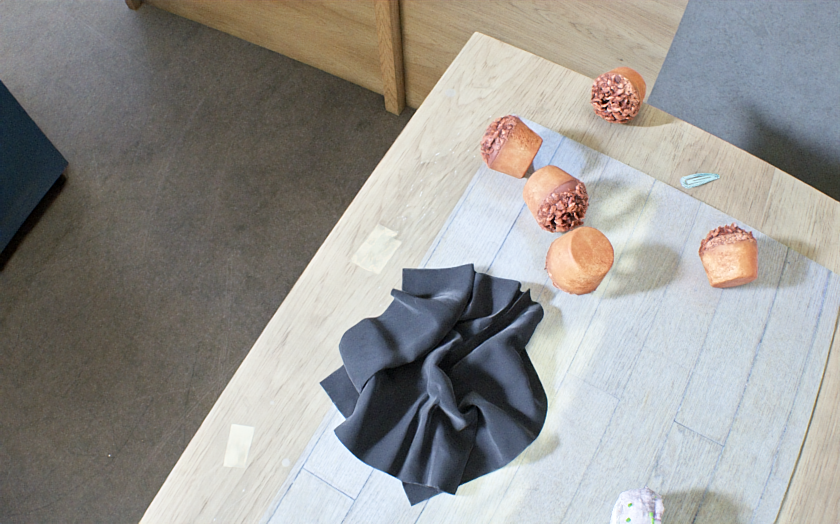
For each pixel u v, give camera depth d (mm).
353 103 1780
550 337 556
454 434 516
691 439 511
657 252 588
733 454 503
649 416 522
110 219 1649
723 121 1179
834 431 506
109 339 1500
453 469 494
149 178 1700
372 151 1706
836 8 819
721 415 518
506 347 524
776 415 515
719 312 559
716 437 510
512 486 503
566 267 531
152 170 1711
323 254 601
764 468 495
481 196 619
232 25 1869
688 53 1090
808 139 1077
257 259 1581
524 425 521
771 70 1005
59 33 1997
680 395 528
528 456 513
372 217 616
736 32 985
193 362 1470
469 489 503
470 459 512
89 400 1433
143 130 1775
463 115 665
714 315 558
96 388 1446
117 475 1355
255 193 1664
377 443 513
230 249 1595
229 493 509
